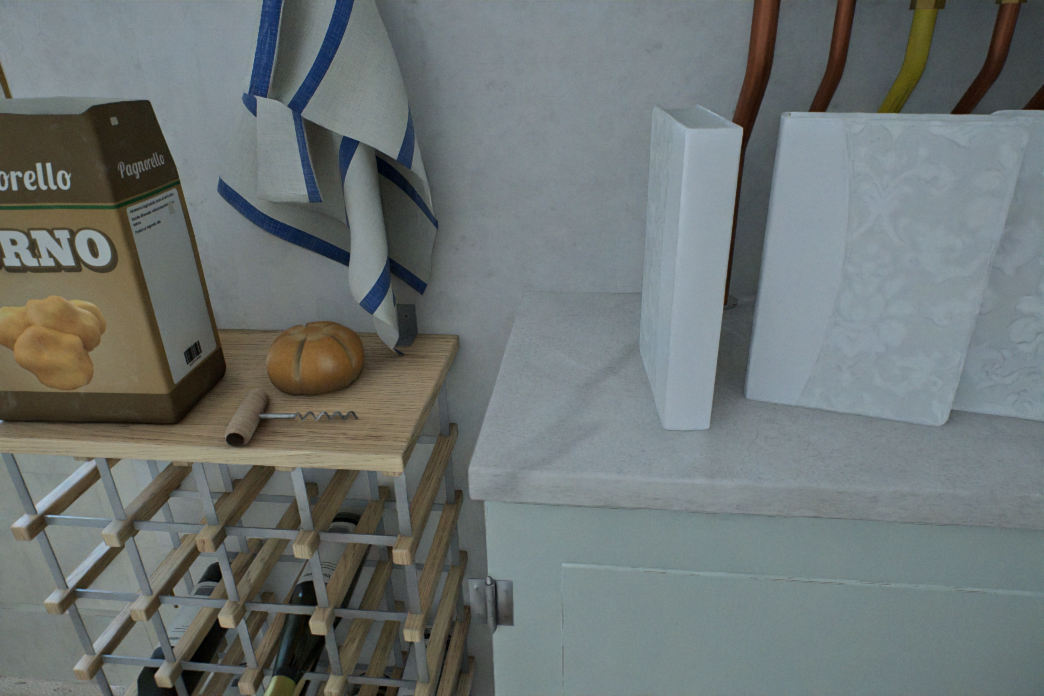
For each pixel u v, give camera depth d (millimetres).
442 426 882
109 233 586
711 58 695
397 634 1059
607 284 812
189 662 848
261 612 1058
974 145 448
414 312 850
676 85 709
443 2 699
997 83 677
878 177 474
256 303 874
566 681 589
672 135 488
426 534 1012
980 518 466
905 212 478
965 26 659
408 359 797
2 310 626
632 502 492
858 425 537
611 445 519
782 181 497
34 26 754
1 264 605
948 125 448
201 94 766
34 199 579
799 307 530
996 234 464
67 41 757
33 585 1260
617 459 502
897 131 459
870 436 522
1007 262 498
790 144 485
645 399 581
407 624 749
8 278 611
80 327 628
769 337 548
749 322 724
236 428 624
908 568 503
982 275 477
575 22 694
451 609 912
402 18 710
